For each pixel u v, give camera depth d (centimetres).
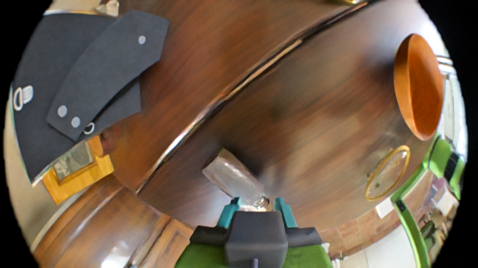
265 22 10.4
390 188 11.7
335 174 15.4
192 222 26.9
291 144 15.2
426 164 13.0
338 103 12.1
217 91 14.6
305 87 12.4
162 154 20.3
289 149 15.5
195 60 13.5
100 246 39.5
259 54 12.1
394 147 11.4
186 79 14.6
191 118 16.6
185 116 16.6
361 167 14.1
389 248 73.2
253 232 6.5
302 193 17.7
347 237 119.1
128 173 25.6
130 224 64.2
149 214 79.0
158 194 25.4
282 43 11.1
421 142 8.8
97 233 42.9
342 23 8.1
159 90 15.9
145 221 73.7
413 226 10.0
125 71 10.2
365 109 11.3
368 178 13.7
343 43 9.2
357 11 6.6
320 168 15.6
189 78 14.5
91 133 9.4
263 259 5.5
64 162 14.0
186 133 18.2
